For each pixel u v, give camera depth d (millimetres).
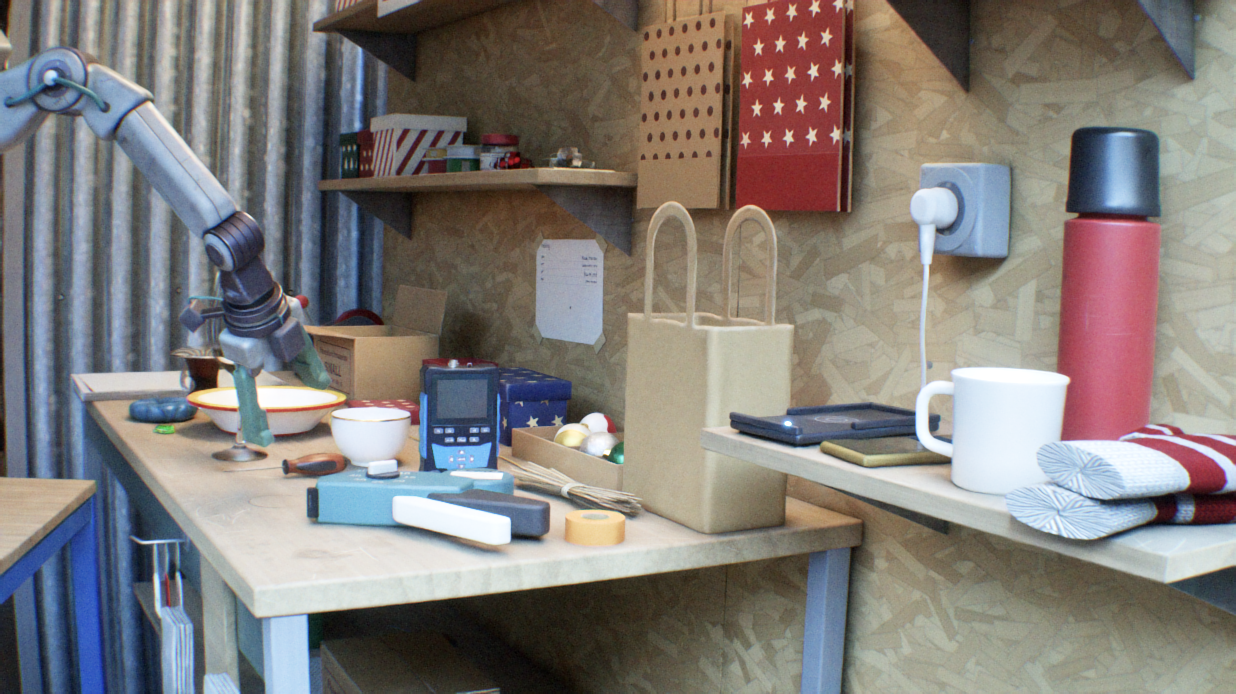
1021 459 859
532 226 1987
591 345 1830
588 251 1829
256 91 2470
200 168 1222
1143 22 992
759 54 1407
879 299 1297
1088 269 934
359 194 2380
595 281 1813
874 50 1290
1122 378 930
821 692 1320
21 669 2323
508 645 2103
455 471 1308
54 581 2343
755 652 1496
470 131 2191
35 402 2305
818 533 1289
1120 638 1028
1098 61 1037
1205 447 774
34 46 2242
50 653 2353
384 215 2409
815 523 1299
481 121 2150
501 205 2085
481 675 1548
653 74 1602
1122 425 933
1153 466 730
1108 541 741
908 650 1264
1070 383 951
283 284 2532
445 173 1842
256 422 1335
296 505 1302
